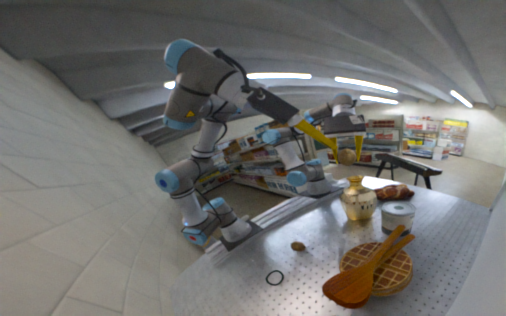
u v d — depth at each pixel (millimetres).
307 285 436
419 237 552
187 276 460
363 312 380
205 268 488
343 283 318
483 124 3646
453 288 414
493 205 663
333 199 765
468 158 5322
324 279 448
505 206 417
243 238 542
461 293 372
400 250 418
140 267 390
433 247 519
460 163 4371
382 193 686
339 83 1892
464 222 613
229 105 122
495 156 4640
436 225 598
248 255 524
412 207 479
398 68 1201
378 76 1675
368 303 397
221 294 410
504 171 4323
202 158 217
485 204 2303
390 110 4975
